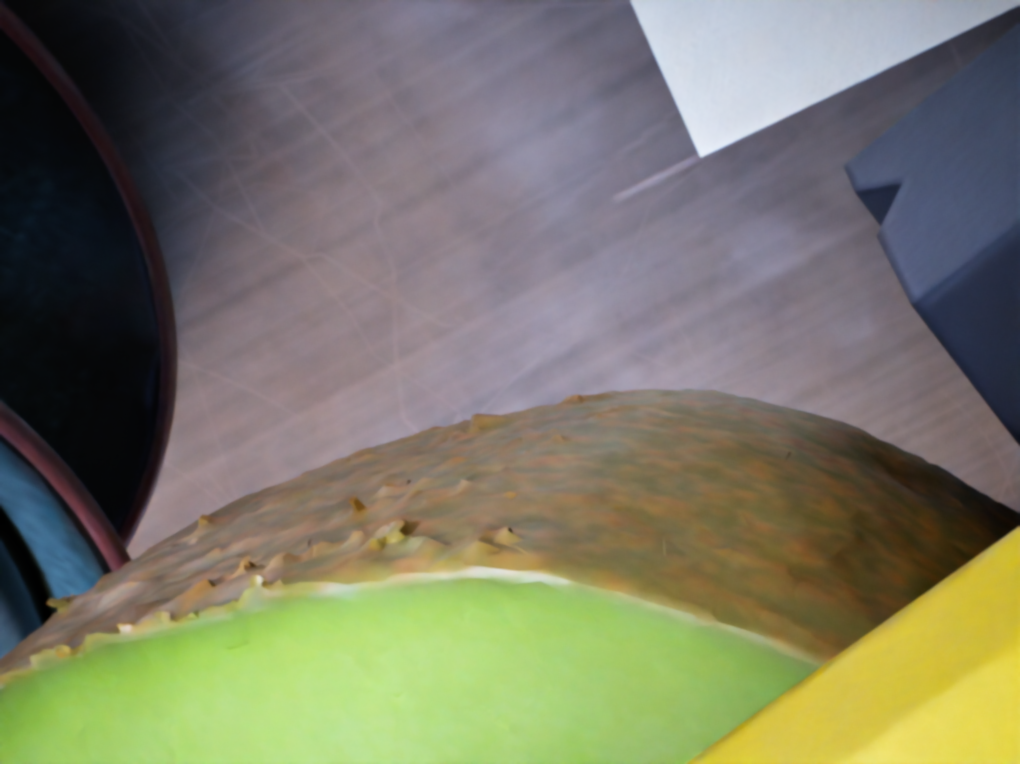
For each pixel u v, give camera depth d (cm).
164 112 24.1
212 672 7.8
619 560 7.4
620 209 25.9
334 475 8.8
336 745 7.9
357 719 7.8
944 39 25.3
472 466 8.2
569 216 25.9
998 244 8.0
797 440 8.5
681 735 7.5
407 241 25.7
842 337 27.7
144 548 27.7
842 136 25.9
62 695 8.0
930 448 29.1
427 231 25.6
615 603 7.3
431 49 24.2
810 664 7.3
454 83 24.5
